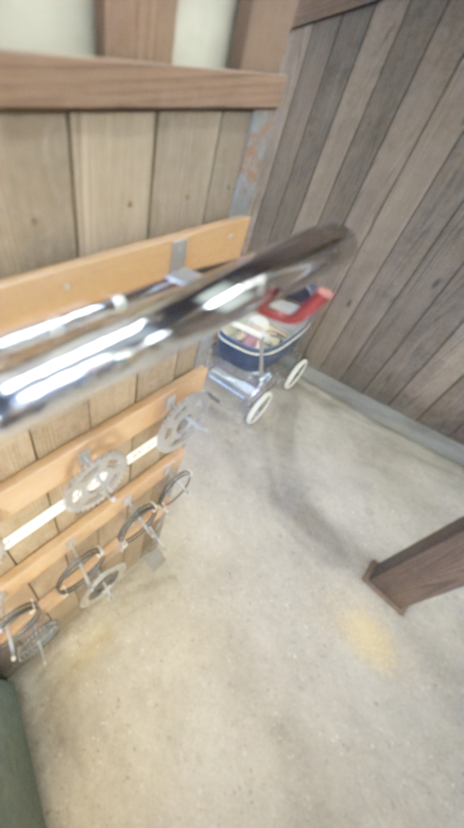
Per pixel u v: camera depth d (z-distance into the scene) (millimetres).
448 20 1292
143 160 336
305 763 959
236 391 2366
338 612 1254
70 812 911
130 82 278
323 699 1065
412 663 1124
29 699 1103
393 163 1579
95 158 302
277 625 1231
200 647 1190
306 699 1067
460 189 1415
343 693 1073
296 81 1823
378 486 1681
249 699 1074
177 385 644
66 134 275
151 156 339
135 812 905
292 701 1065
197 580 1371
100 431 553
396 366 1861
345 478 1730
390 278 1746
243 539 1499
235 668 1138
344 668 1123
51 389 177
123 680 1129
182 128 343
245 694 1084
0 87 225
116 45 265
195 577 1381
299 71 1794
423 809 884
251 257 289
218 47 356
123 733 1028
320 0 1602
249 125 404
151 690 1104
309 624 1228
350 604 1272
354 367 2071
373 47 1505
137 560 1400
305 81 1786
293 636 1202
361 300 1922
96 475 511
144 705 1076
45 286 318
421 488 1659
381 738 990
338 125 1721
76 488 492
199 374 672
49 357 186
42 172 279
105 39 259
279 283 275
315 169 1888
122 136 307
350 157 1722
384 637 1185
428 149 1459
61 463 520
